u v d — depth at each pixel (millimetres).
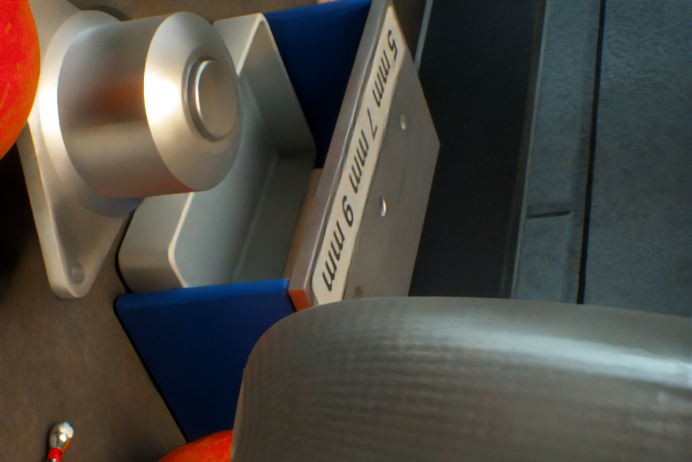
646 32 849
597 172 786
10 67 321
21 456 445
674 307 707
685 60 821
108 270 505
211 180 419
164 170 404
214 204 583
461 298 106
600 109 818
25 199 459
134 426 513
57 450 456
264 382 103
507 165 785
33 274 460
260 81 618
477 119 818
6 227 448
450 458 96
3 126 326
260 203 623
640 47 842
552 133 818
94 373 491
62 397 470
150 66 396
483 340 98
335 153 524
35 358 457
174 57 401
